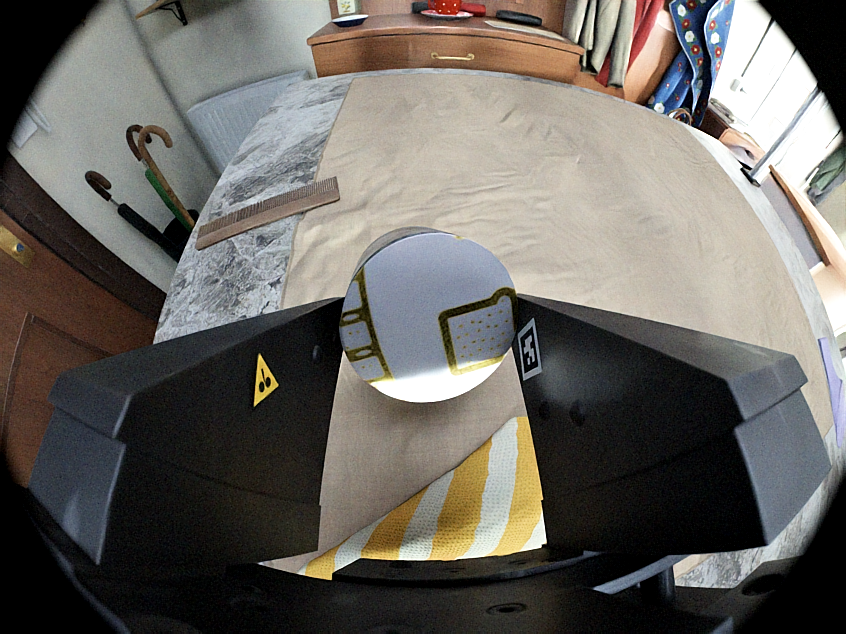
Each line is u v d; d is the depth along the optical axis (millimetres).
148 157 467
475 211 250
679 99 697
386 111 341
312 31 632
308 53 709
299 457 57
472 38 505
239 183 278
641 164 316
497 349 96
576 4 432
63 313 360
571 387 55
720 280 228
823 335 192
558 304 74
